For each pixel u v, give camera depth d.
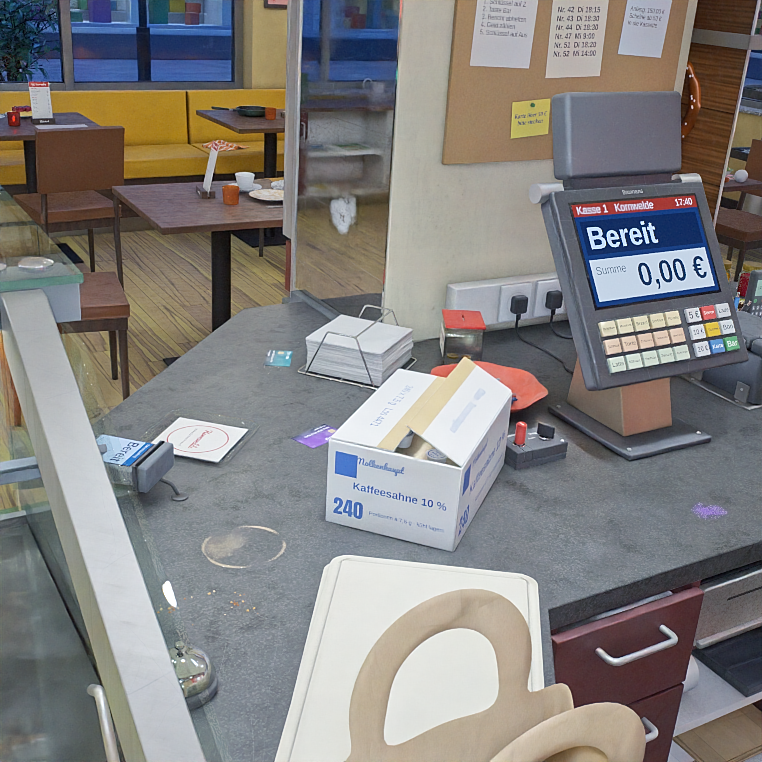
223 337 2.182
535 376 2.082
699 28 2.322
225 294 4.182
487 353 2.188
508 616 0.733
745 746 1.867
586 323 1.676
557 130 1.727
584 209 1.721
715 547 1.499
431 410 1.466
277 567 1.382
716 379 2.068
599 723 0.614
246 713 1.115
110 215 5.041
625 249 1.745
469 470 1.441
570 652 1.361
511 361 2.152
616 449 1.768
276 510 1.523
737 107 2.257
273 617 1.278
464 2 1.971
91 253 5.451
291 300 2.512
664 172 1.831
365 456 1.439
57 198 5.117
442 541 1.444
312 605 1.307
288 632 1.252
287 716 1.048
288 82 2.422
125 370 3.807
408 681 1.110
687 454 1.785
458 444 1.432
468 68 2.030
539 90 2.137
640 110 1.777
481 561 1.427
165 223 3.679
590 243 1.712
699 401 2.011
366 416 1.523
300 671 1.114
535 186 1.714
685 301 1.787
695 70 2.348
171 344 4.606
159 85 6.777
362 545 1.447
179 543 1.423
